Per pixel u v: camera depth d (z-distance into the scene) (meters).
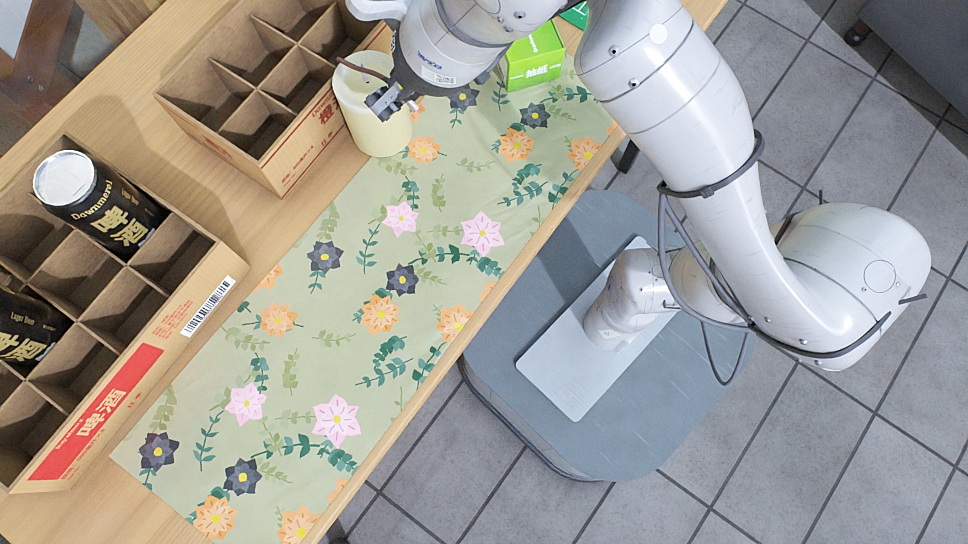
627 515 1.343
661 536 1.331
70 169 0.566
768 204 1.547
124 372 0.612
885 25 1.544
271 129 0.762
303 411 0.671
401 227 0.731
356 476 0.654
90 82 0.784
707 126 0.356
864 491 1.359
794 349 0.437
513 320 1.154
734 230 0.388
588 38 0.358
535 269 1.182
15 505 0.643
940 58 1.478
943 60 1.474
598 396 1.107
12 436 0.639
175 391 0.676
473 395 1.412
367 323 0.699
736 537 1.331
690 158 0.368
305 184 0.746
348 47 0.796
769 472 1.369
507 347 1.140
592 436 1.097
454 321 0.700
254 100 0.710
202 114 0.761
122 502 0.645
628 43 0.335
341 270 0.716
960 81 1.470
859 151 1.589
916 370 1.433
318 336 0.694
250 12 0.732
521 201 0.741
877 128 1.608
